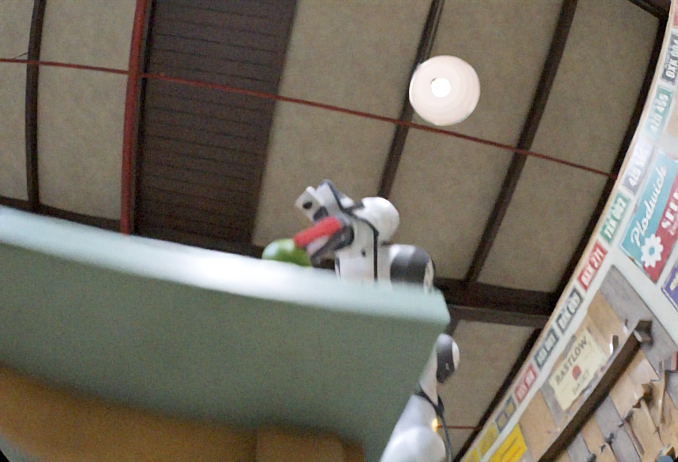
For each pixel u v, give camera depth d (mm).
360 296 395
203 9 3872
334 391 426
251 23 3954
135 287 367
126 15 3817
